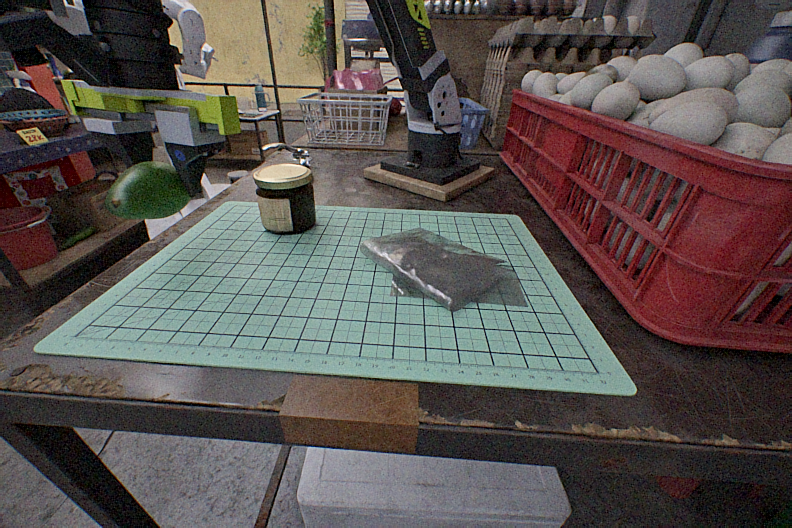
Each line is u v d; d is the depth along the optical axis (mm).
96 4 249
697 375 237
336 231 416
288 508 894
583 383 226
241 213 457
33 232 1410
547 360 242
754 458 194
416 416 204
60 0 235
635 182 302
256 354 241
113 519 332
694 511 910
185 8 1490
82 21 1353
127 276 321
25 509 878
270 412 206
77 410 217
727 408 214
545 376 230
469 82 1024
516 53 806
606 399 218
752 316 243
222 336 256
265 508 771
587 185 373
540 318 282
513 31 761
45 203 1764
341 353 244
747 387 229
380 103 779
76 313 277
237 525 859
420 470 687
